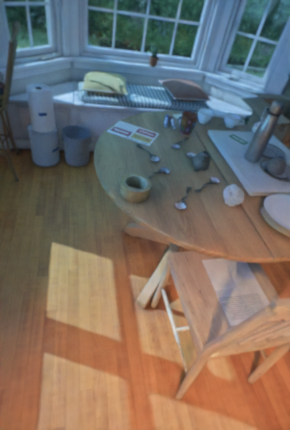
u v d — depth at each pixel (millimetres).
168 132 1355
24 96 2133
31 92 1849
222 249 842
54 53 2210
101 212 1960
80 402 1134
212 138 1358
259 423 1177
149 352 1319
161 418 1137
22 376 1170
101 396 1161
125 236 1830
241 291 1106
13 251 1614
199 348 956
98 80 2197
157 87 2568
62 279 1530
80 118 2292
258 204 1037
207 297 1063
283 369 1356
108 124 2373
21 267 1545
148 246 1797
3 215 1802
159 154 1191
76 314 1399
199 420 1152
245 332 696
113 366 1251
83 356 1262
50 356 1241
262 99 1915
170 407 1170
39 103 1898
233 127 1516
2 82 1864
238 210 992
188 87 2368
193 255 1205
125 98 2264
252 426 1165
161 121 1434
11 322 1322
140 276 1621
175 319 1460
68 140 2132
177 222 899
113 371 1236
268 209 959
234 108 2625
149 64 2534
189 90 2350
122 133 1275
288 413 1221
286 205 1005
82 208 1960
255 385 1284
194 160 1148
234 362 1345
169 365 1290
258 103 1869
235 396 1238
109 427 1090
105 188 981
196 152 1253
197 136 1383
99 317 1406
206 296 1065
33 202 1930
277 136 1792
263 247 875
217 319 1002
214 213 960
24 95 2145
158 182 1043
